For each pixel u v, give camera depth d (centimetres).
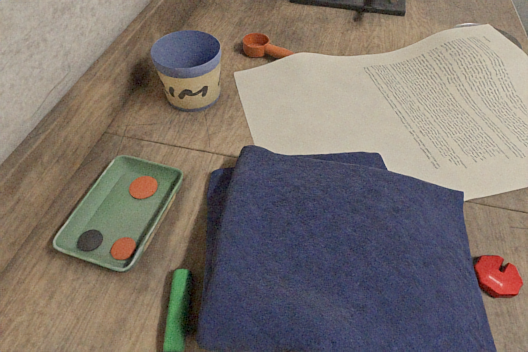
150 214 37.9
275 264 31.1
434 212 36.4
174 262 34.8
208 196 38.8
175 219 37.9
